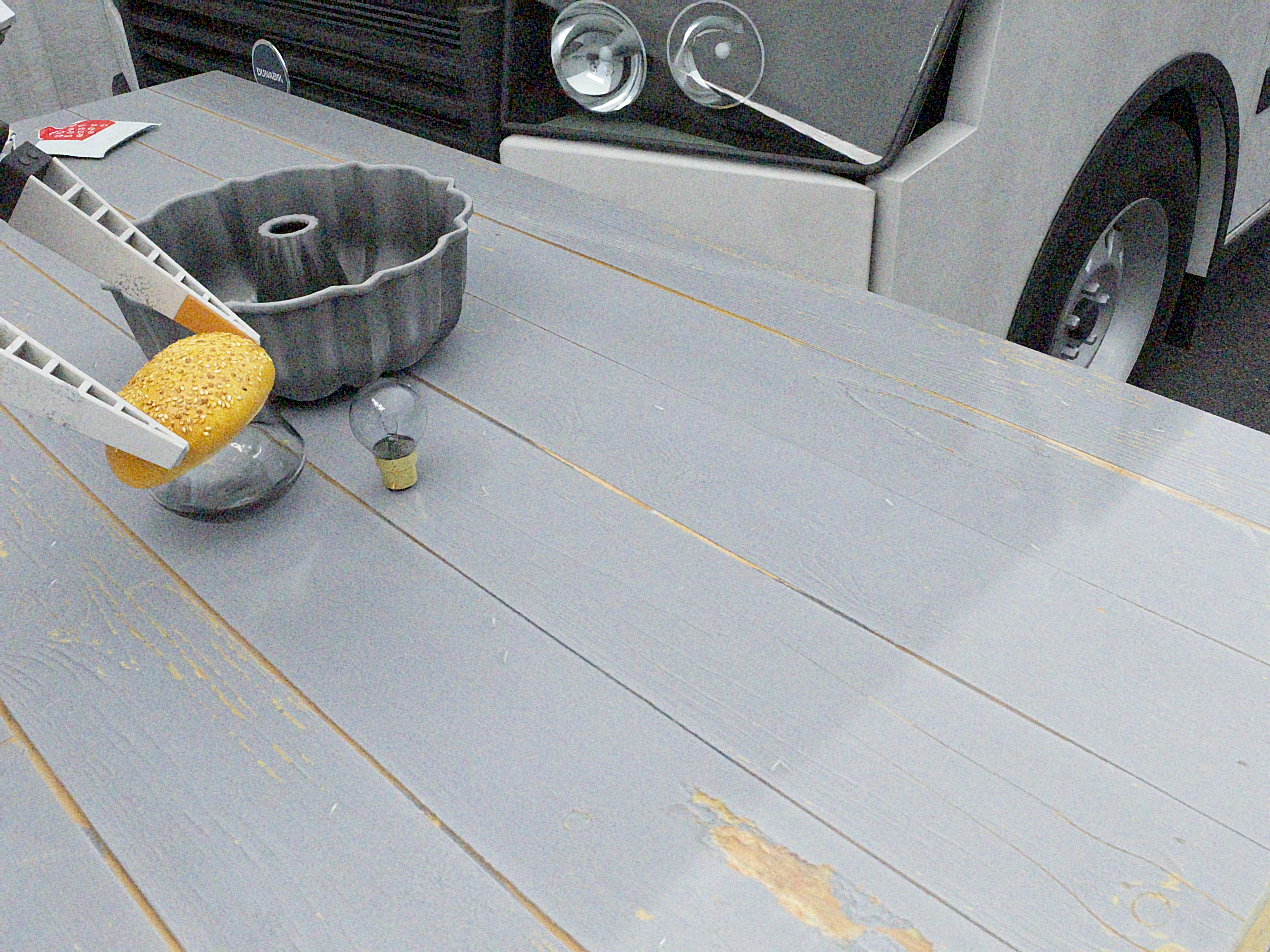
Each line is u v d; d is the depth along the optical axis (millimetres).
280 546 654
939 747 514
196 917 452
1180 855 460
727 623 587
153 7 1940
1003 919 440
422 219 892
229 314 474
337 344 738
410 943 440
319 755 522
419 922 448
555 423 754
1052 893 448
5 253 1036
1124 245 1952
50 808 499
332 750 524
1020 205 1405
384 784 507
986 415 745
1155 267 1962
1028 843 468
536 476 704
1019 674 549
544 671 563
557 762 514
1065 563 617
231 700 552
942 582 608
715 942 437
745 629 583
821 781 500
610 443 732
